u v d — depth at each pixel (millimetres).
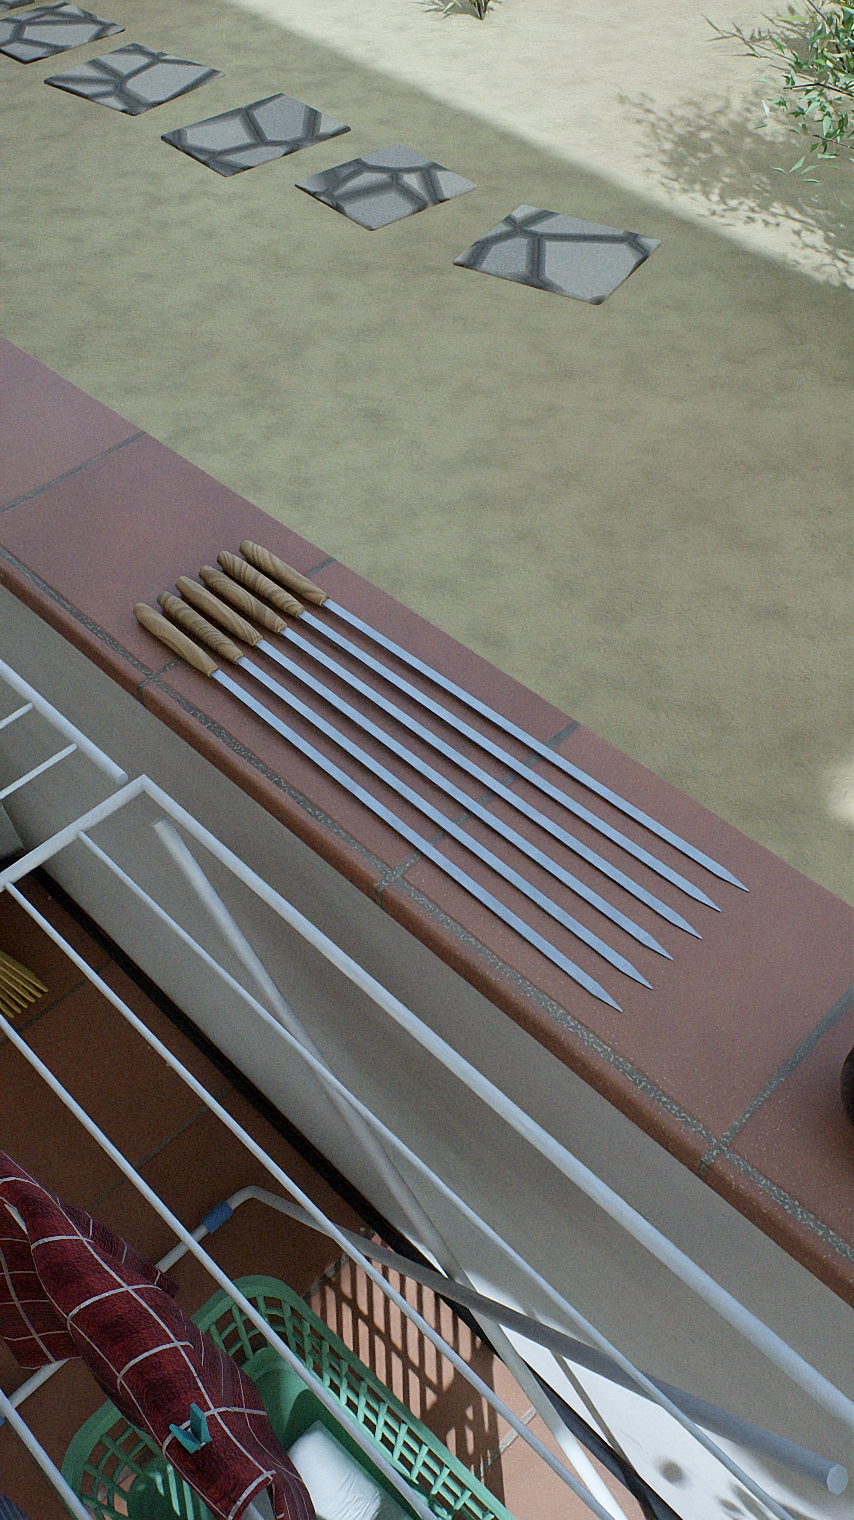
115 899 1740
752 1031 827
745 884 904
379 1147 1077
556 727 1010
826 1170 764
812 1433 945
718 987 850
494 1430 1478
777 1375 929
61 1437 1489
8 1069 1811
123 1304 726
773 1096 797
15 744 1638
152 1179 1696
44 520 1210
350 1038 1258
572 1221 1074
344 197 3568
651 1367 1152
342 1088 810
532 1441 670
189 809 1211
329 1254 1622
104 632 1103
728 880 905
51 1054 1825
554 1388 1492
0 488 1247
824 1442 937
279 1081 1632
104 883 1732
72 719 1344
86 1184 1694
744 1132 782
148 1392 682
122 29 4536
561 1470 660
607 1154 924
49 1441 1486
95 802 1489
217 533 1187
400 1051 1158
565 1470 660
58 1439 1487
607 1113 878
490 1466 1453
